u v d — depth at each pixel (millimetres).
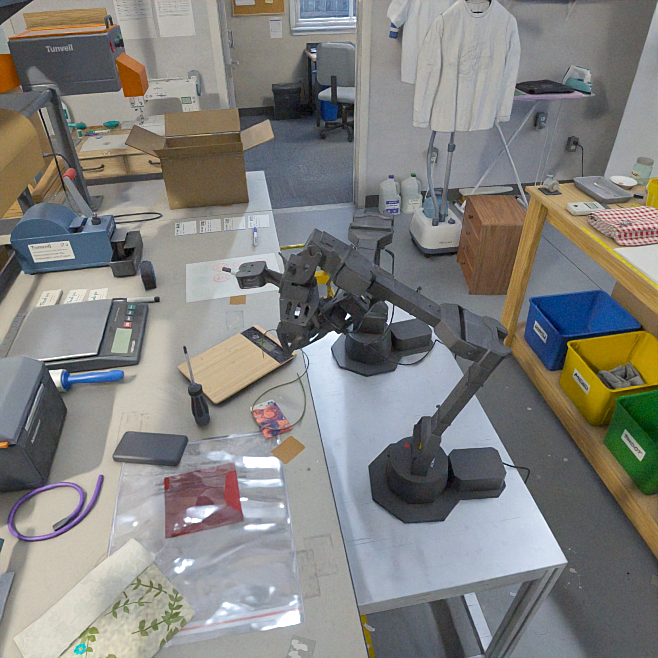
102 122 3244
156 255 1585
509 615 1150
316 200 4093
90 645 686
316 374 1387
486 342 808
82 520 848
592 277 3107
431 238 3192
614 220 1703
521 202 3976
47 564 785
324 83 4986
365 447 1183
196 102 2949
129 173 2968
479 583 931
